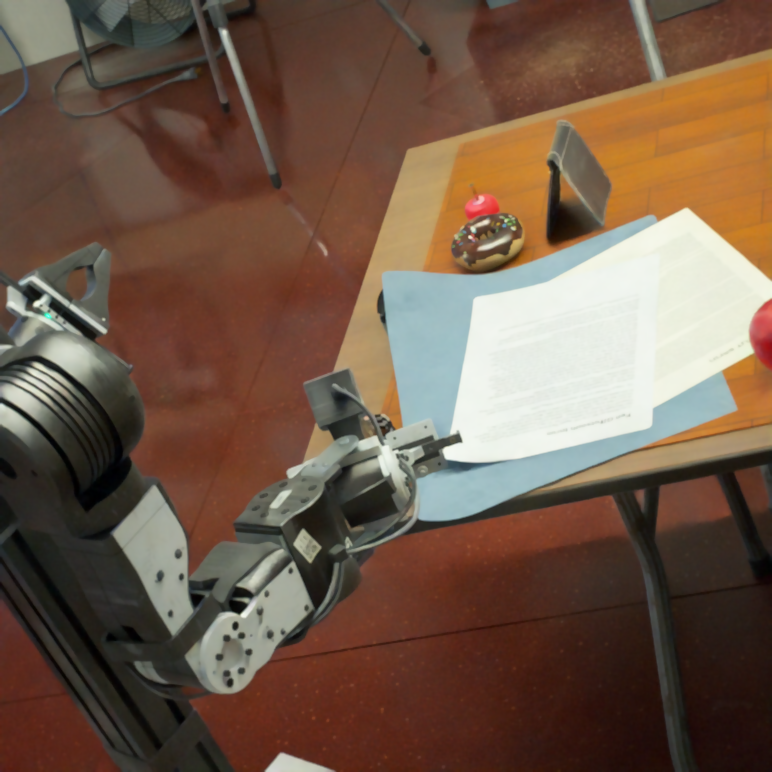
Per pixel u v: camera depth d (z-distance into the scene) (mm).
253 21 5217
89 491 1305
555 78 4166
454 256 2104
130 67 5318
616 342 1876
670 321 1869
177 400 3692
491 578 2869
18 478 1264
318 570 1459
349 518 1517
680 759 2054
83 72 5444
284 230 4100
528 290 2023
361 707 2751
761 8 4038
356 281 3787
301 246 4007
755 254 1906
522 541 2910
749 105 2157
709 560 2704
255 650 1390
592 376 1846
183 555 1343
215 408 3608
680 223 2010
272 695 2854
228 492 3354
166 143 4764
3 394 1245
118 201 4591
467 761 2575
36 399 1241
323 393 1586
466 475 1800
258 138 4233
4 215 4814
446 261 2148
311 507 1444
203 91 4947
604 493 1725
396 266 2191
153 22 5516
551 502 1743
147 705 1537
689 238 1979
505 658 2711
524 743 2559
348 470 1516
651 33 2715
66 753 2941
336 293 3780
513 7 4574
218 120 4747
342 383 1586
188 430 3583
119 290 4191
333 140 4373
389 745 2663
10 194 4913
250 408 3556
